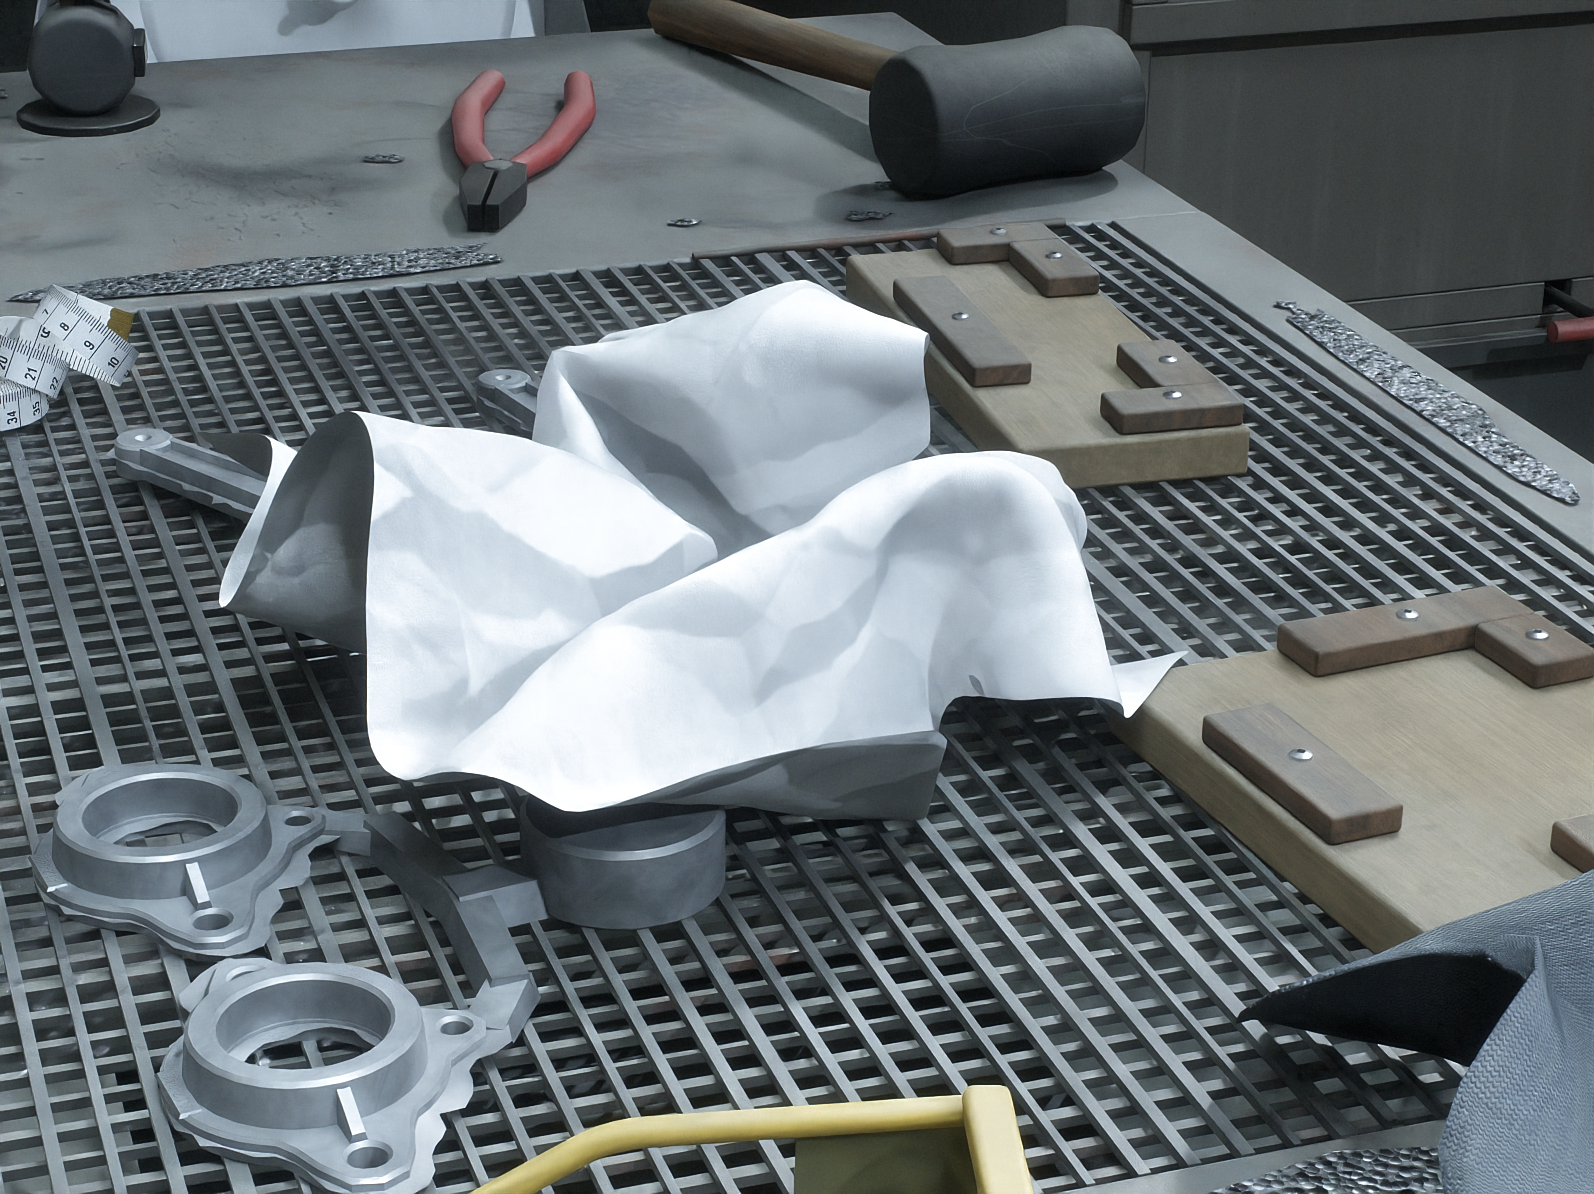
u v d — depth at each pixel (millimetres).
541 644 752
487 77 1369
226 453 857
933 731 707
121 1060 673
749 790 721
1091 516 959
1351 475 997
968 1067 674
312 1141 630
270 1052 1161
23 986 695
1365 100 2442
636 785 720
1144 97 1265
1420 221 2500
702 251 1181
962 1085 663
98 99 1329
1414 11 2398
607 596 771
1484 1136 601
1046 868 760
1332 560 924
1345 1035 677
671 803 720
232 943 706
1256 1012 644
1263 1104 658
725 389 809
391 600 730
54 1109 658
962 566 784
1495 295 2550
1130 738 806
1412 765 767
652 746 727
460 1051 663
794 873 752
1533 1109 608
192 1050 643
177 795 757
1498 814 744
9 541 933
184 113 1357
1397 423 1033
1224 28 2351
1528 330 2562
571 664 712
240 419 1027
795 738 752
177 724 823
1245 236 2454
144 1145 644
